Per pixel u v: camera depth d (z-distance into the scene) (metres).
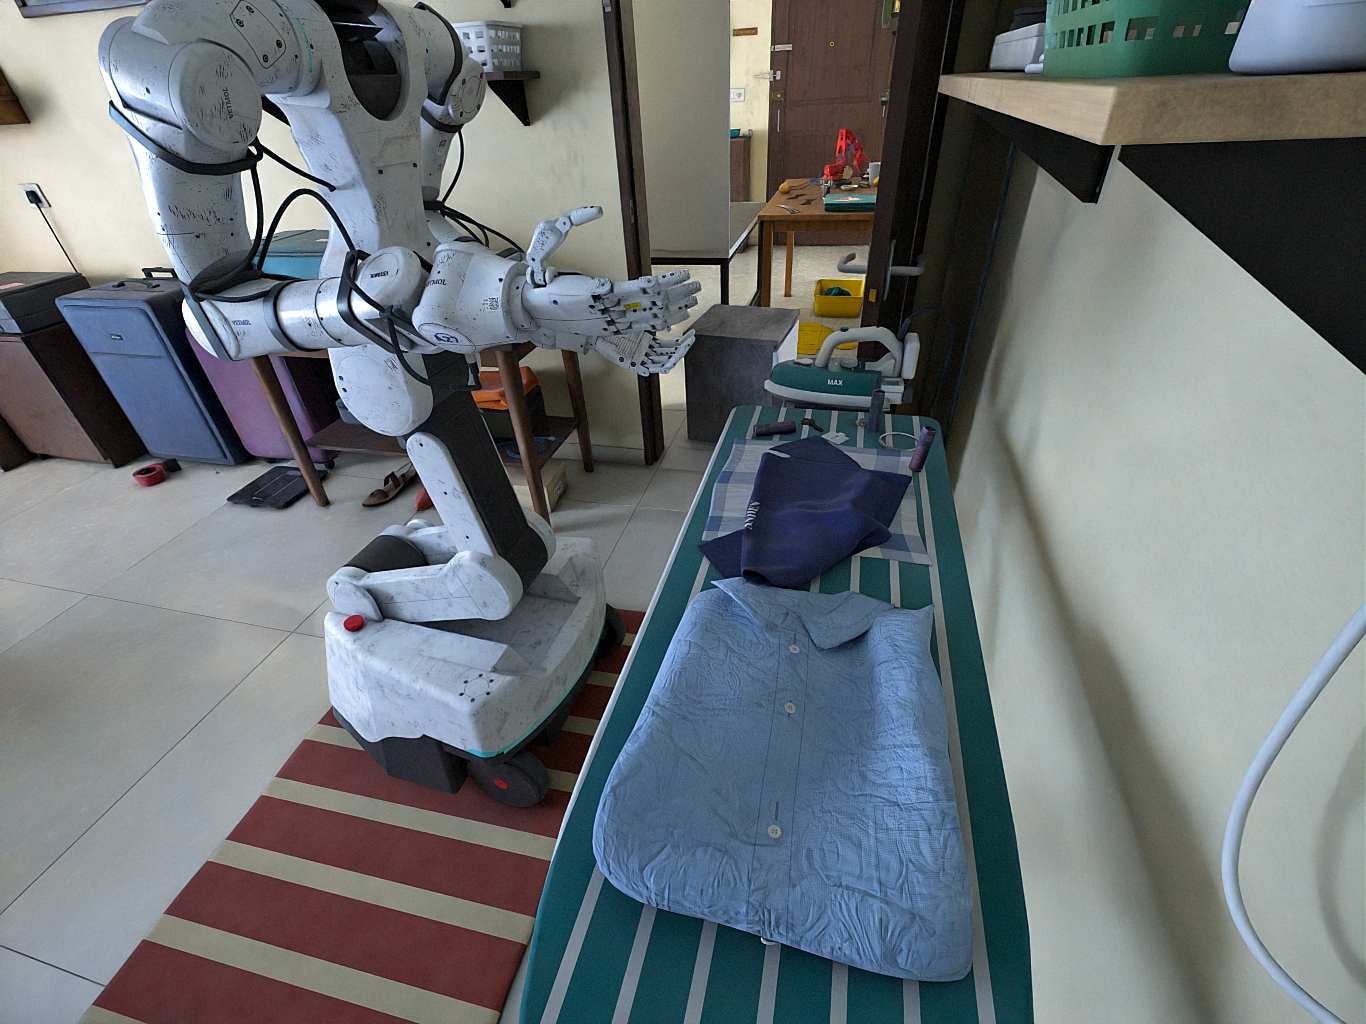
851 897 0.400
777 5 4.802
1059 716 0.690
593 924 0.438
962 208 1.712
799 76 5.027
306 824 1.353
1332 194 0.265
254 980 1.116
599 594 1.465
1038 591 0.799
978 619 1.075
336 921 1.189
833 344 1.091
